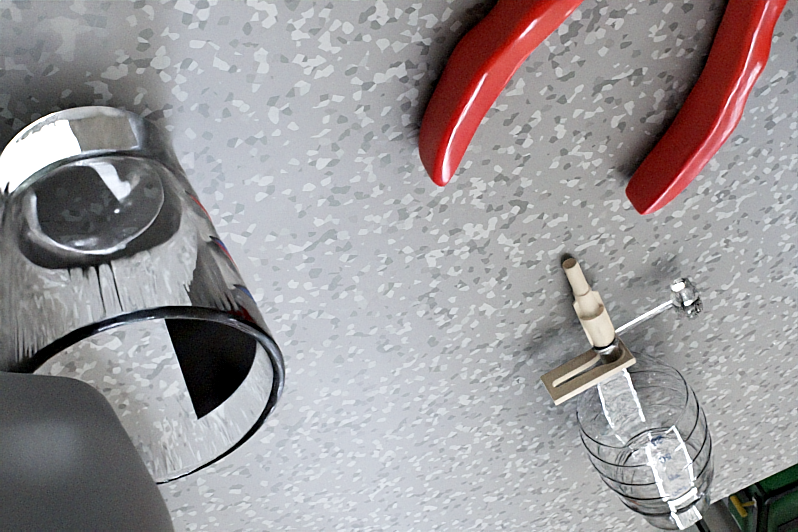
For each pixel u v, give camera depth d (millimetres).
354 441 331
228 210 244
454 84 230
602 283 316
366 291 281
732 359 376
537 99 253
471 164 261
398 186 258
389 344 301
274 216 251
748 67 250
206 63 214
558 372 327
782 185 312
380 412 324
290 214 252
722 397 395
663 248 314
